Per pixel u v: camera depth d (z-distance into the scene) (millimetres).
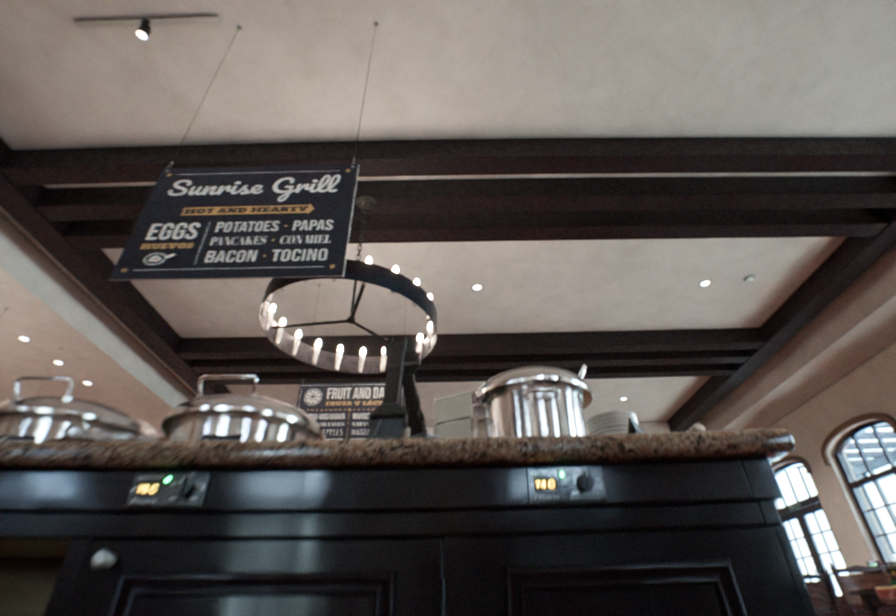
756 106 3910
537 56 3551
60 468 962
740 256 5515
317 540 916
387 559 897
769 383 7670
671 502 931
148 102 3786
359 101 3831
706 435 961
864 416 6772
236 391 8316
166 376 7570
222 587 864
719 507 934
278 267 2083
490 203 4443
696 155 4021
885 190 4416
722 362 7200
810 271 5773
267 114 3906
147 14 3240
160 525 920
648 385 8403
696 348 6817
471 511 936
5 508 924
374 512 936
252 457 943
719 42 3472
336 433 4765
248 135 4067
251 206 2299
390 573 870
